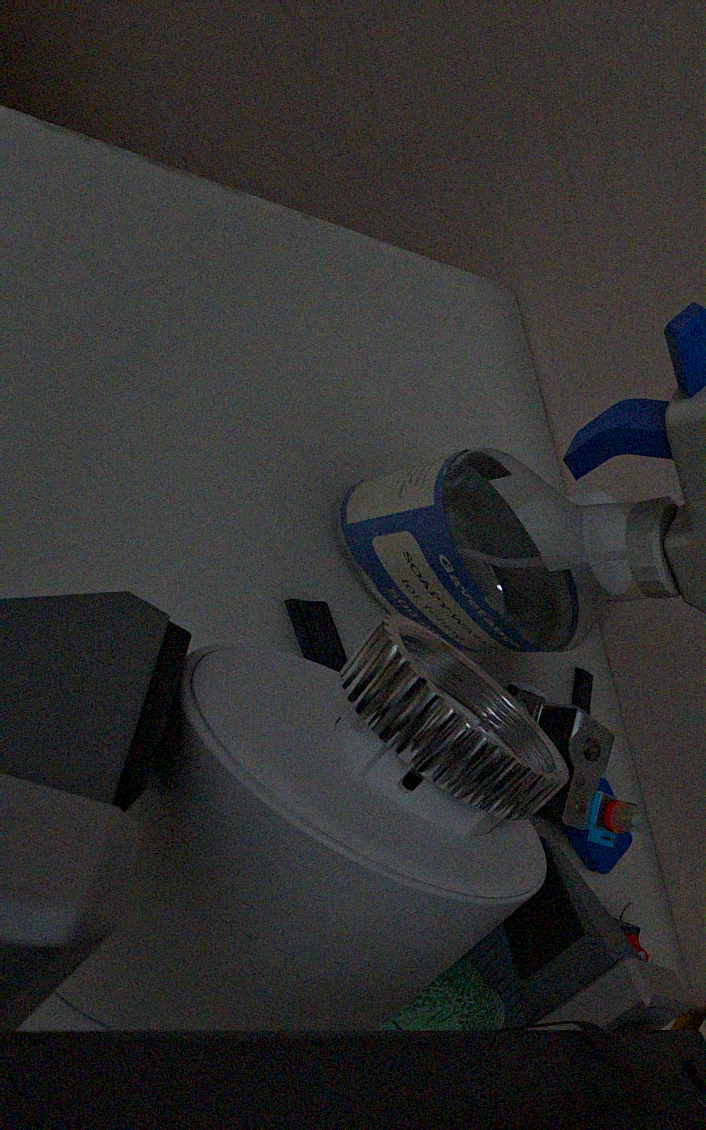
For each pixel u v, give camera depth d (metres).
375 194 0.263
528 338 0.277
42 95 0.311
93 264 0.146
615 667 0.422
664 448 0.135
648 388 0.266
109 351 0.152
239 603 0.195
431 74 0.221
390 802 0.061
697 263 0.223
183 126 0.284
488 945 0.370
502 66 0.209
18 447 0.142
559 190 0.227
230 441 0.181
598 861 0.441
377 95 0.234
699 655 0.372
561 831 0.421
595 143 0.212
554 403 0.294
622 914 0.561
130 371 0.157
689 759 0.459
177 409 0.167
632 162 0.210
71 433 0.150
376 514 0.194
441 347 0.236
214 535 0.184
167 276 0.158
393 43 0.220
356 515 0.201
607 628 0.396
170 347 0.162
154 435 0.164
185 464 0.172
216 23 0.244
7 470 0.142
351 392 0.209
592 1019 0.079
